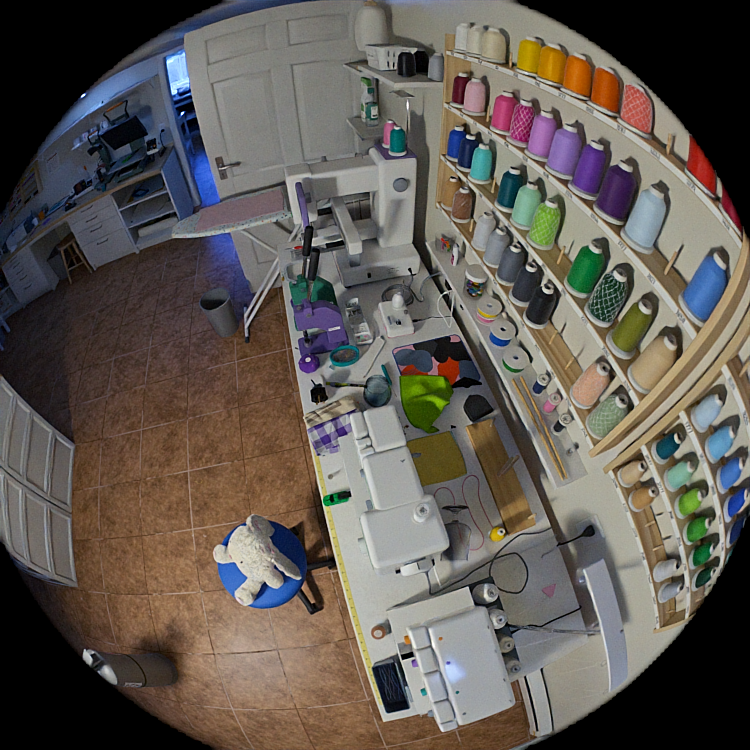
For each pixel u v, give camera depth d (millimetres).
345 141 1811
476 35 561
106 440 1944
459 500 1006
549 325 823
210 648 1317
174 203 2793
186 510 1720
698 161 226
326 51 1322
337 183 1193
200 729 969
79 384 2194
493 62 577
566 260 692
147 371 2232
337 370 1268
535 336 805
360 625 822
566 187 542
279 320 2423
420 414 1161
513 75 522
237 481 1815
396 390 1217
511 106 622
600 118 381
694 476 440
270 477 1827
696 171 246
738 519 284
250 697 1177
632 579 610
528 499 993
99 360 2310
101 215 2540
